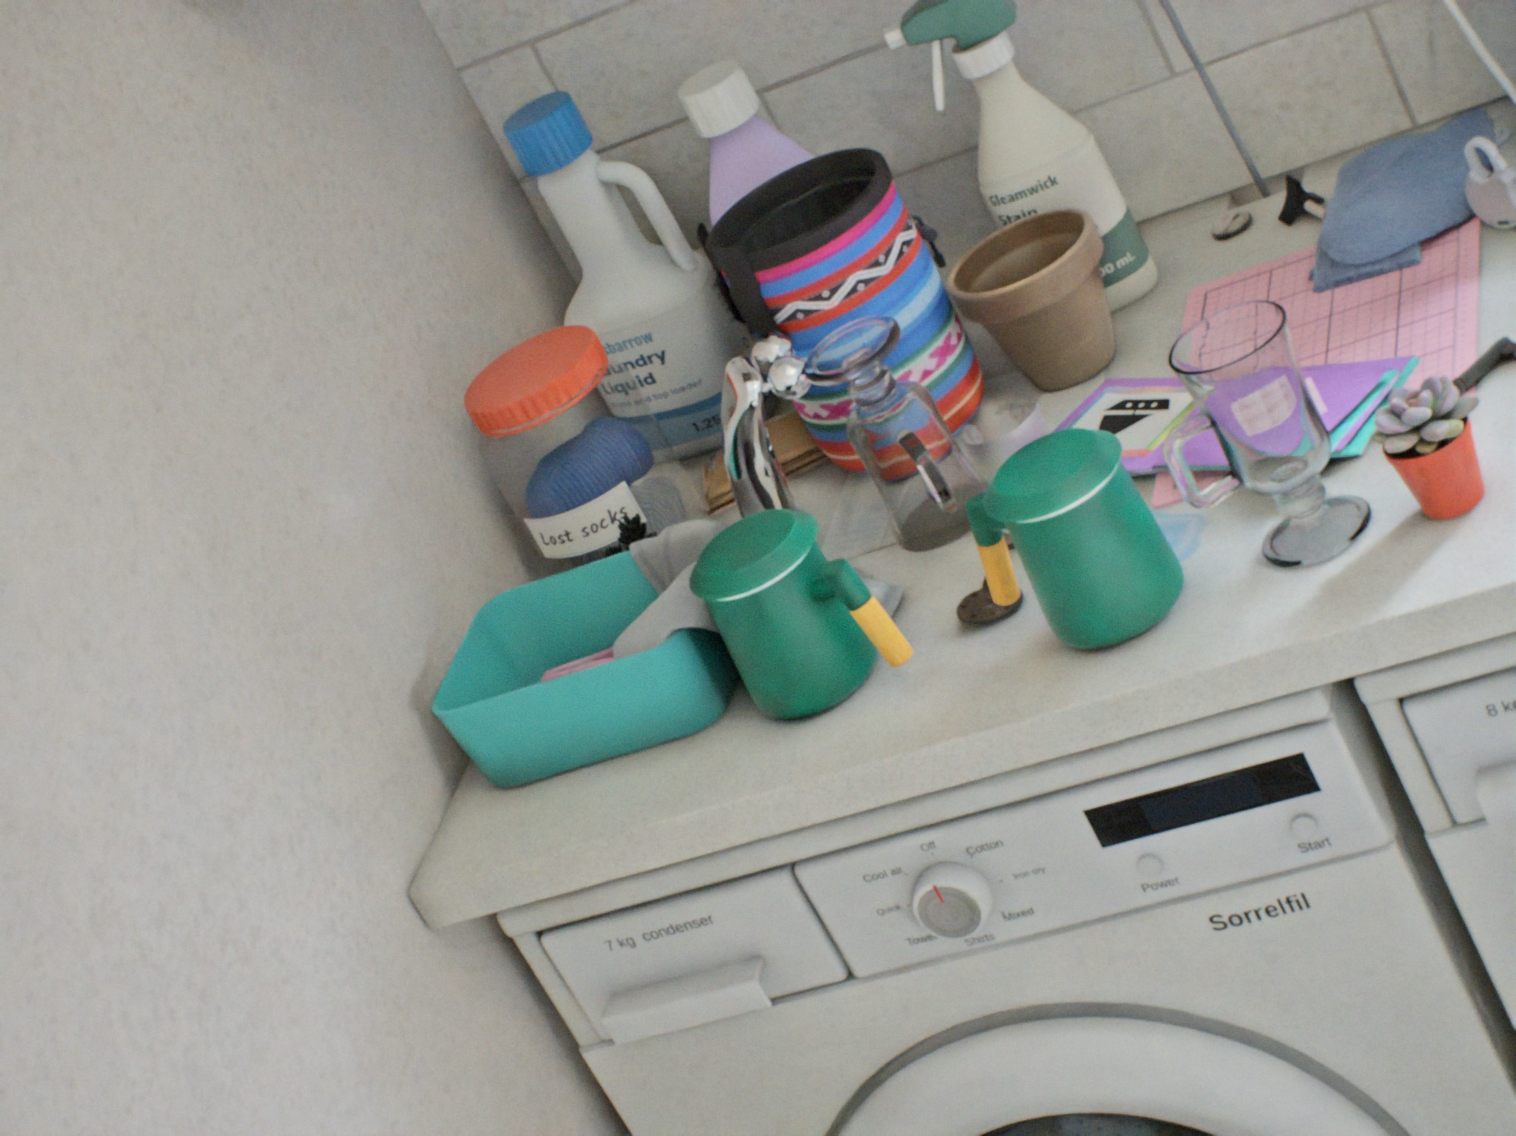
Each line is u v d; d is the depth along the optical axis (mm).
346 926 2209
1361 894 2161
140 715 2071
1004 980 2262
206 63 2344
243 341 2290
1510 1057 2246
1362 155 2439
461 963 2323
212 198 2304
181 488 2177
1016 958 2249
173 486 2169
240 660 2183
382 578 2367
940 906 2206
